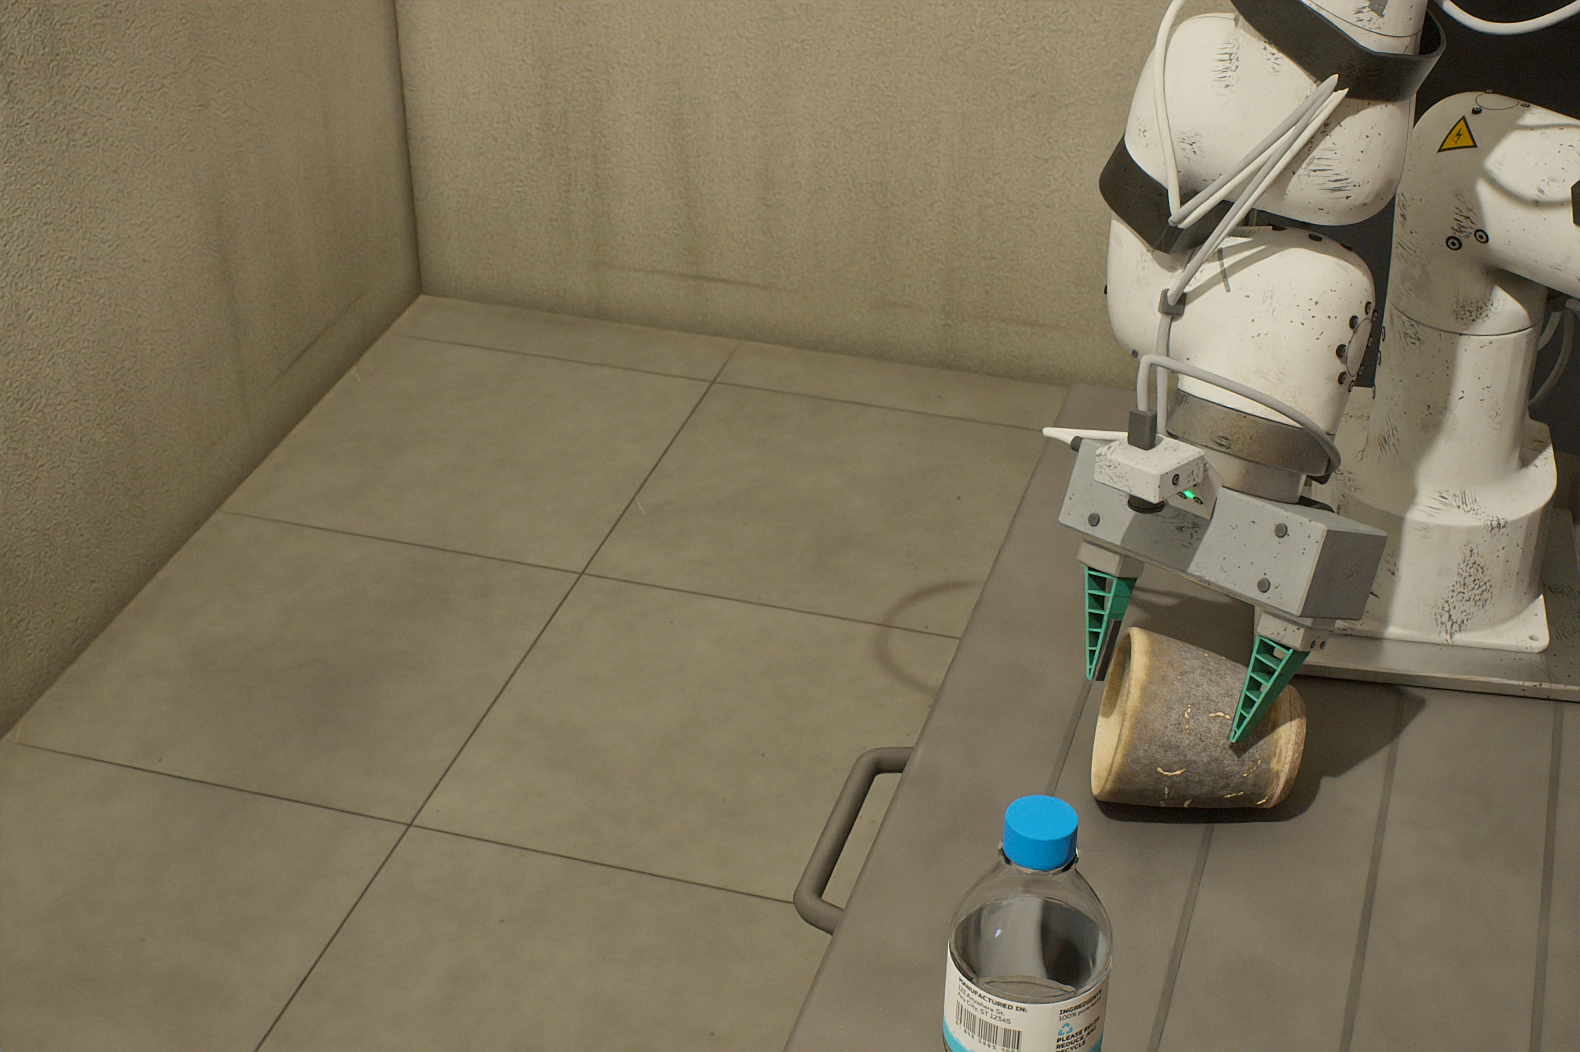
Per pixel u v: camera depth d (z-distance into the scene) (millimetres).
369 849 2018
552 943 1921
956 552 2397
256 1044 1826
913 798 1191
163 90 2236
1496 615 1280
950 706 1255
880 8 2506
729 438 2585
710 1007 1860
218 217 2373
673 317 2780
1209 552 1112
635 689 2207
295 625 2293
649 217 2720
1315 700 1258
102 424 2227
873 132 2583
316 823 2047
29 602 2154
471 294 2846
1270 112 1045
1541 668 1263
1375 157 1047
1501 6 1676
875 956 1096
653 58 2614
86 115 2119
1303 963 1091
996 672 1280
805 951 1913
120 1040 1829
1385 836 1166
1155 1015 1064
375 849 2018
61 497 2178
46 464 2146
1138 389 1069
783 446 2571
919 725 2161
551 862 2004
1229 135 1059
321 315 2624
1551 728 1237
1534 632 1282
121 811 2060
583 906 1958
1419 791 1195
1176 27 1089
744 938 1926
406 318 2818
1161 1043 1049
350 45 2588
